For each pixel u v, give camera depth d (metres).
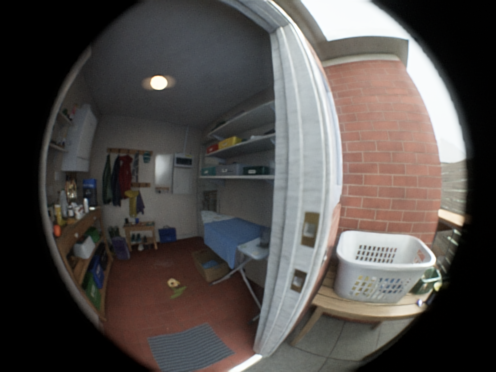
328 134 0.224
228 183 1.615
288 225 0.254
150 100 1.108
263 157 1.208
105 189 0.985
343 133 0.683
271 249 0.297
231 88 1.199
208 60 0.725
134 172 1.479
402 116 0.315
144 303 0.462
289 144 0.259
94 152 0.831
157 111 1.439
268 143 0.959
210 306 0.759
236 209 1.482
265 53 0.674
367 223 0.549
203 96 1.311
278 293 0.250
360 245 0.557
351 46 0.357
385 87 0.351
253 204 1.284
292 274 0.245
